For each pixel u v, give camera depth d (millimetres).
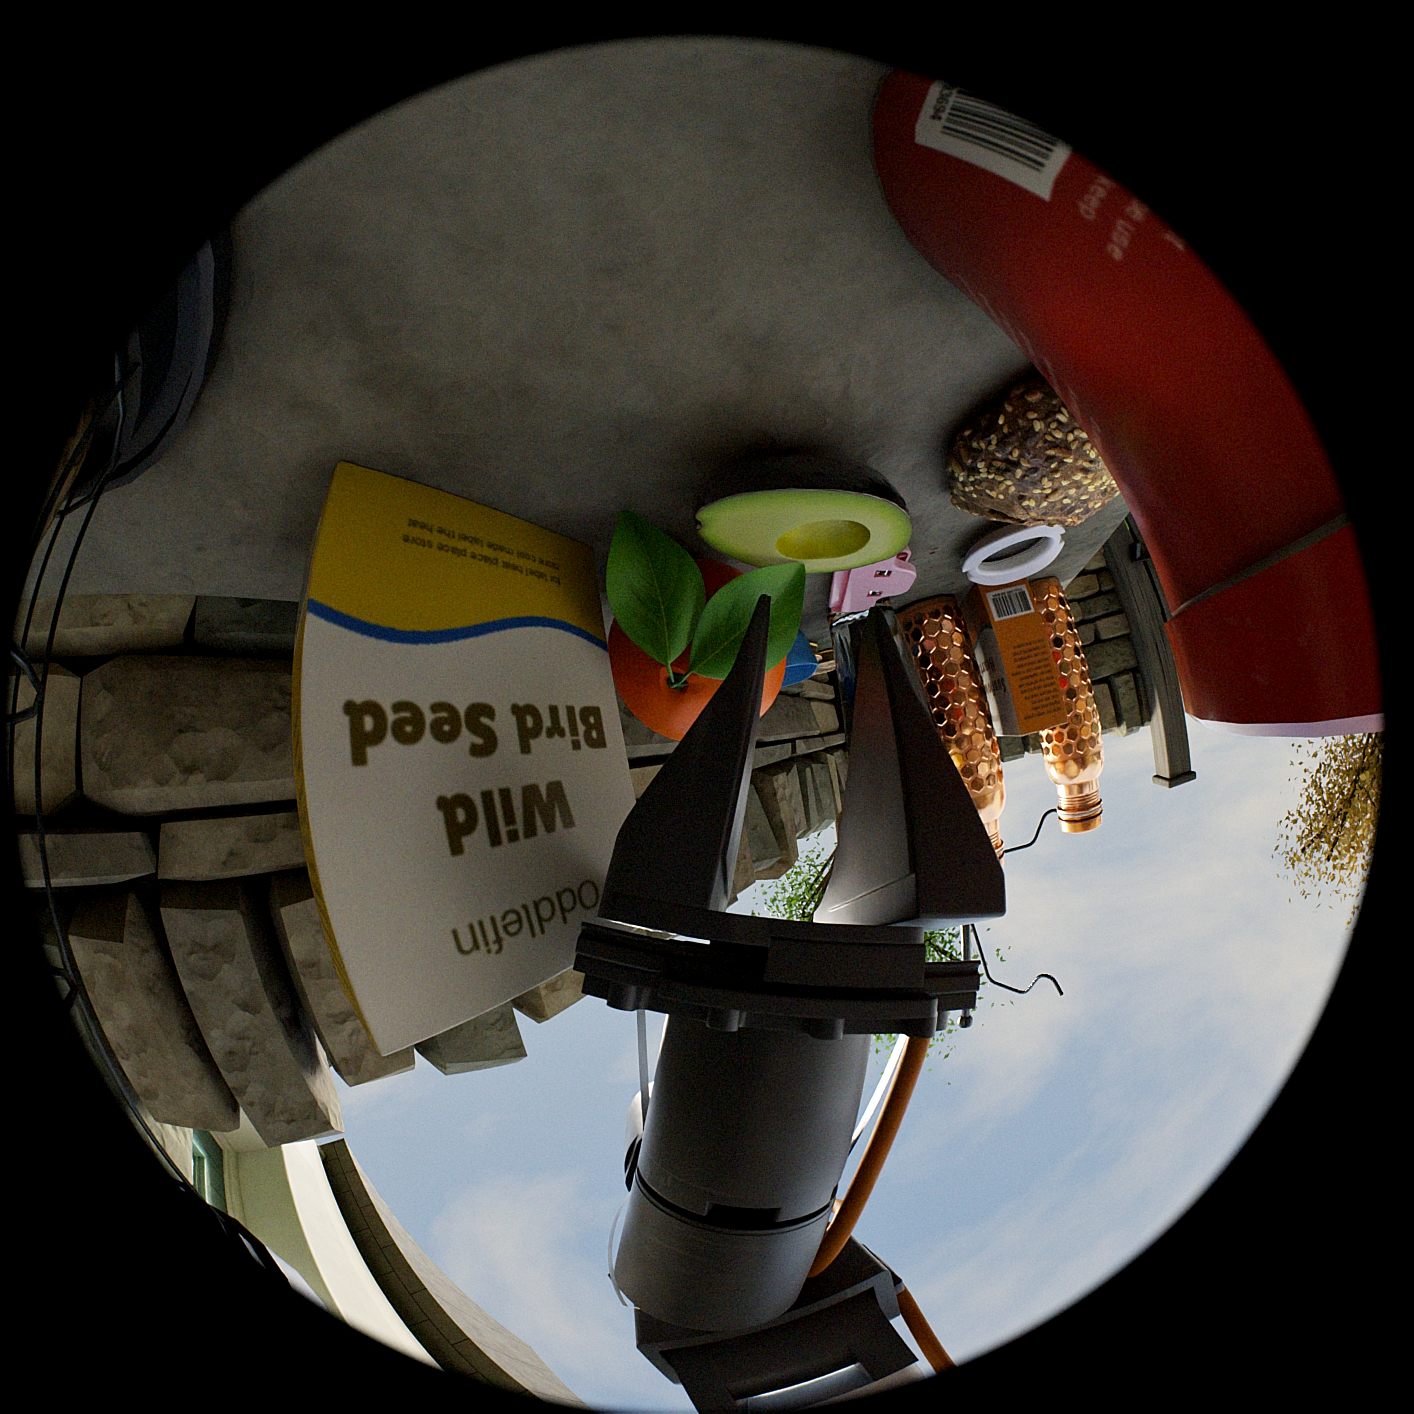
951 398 100
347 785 74
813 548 161
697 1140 58
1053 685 273
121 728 52
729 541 140
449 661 106
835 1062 65
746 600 160
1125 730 643
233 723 114
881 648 91
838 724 1058
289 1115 65
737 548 147
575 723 145
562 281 52
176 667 86
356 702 80
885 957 57
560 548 157
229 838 106
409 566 98
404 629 95
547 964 108
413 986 72
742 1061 66
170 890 70
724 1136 57
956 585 312
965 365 82
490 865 103
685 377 92
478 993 86
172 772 79
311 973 117
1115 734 704
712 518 122
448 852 93
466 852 98
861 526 144
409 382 64
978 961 58
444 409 78
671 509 161
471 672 112
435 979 78
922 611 337
